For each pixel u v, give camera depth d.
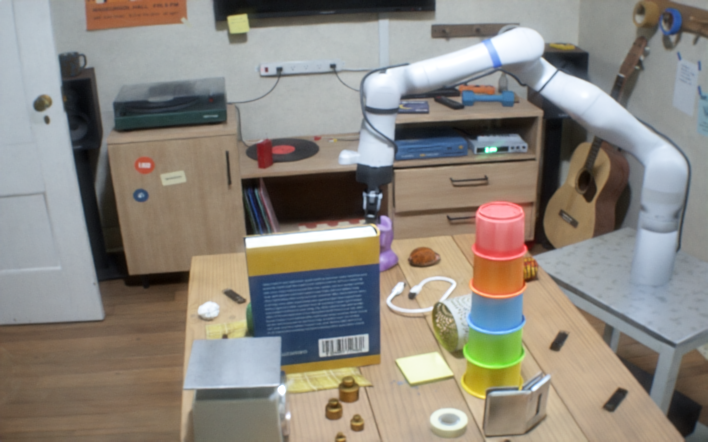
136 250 2.965
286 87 3.273
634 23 2.665
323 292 1.232
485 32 3.266
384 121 1.555
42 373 2.519
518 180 3.041
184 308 2.946
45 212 2.642
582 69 3.031
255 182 3.084
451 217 3.112
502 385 1.197
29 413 2.299
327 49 3.223
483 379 1.198
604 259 1.779
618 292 1.624
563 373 1.264
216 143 2.820
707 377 2.362
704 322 1.483
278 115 3.323
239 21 3.031
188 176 2.861
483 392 1.209
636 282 1.663
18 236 2.670
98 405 2.349
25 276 2.733
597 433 1.106
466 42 3.290
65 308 2.809
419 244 1.776
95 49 3.079
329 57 3.240
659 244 1.599
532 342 1.362
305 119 3.348
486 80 3.380
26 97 2.445
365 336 1.284
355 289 1.240
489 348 1.169
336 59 3.219
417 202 3.023
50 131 2.503
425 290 1.565
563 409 1.170
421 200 3.021
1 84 2.420
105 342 2.714
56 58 2.407
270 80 3.249
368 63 3.275
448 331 1.389
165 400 2.378
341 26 3.187
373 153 1.571
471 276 1.617
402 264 1.681
